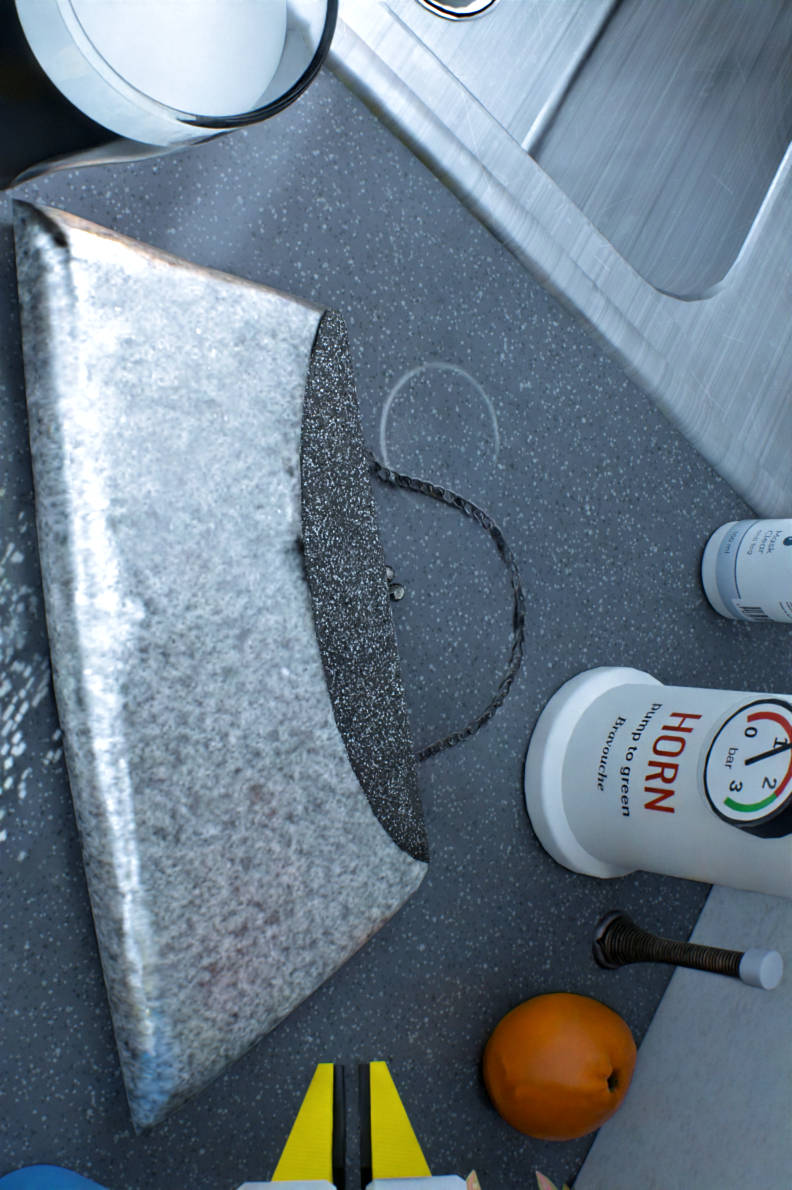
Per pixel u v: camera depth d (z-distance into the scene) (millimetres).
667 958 624
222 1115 544
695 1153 607
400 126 587
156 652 500
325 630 545
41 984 506
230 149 548
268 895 526
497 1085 589
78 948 514
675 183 768
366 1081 280
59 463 487
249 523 525
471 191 606
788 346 716
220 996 513
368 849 555
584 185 823
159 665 501
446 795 602
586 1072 577
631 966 660
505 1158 620
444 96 600
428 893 597
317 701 542
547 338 633
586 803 604
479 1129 612
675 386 669
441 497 600
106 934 501
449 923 603
